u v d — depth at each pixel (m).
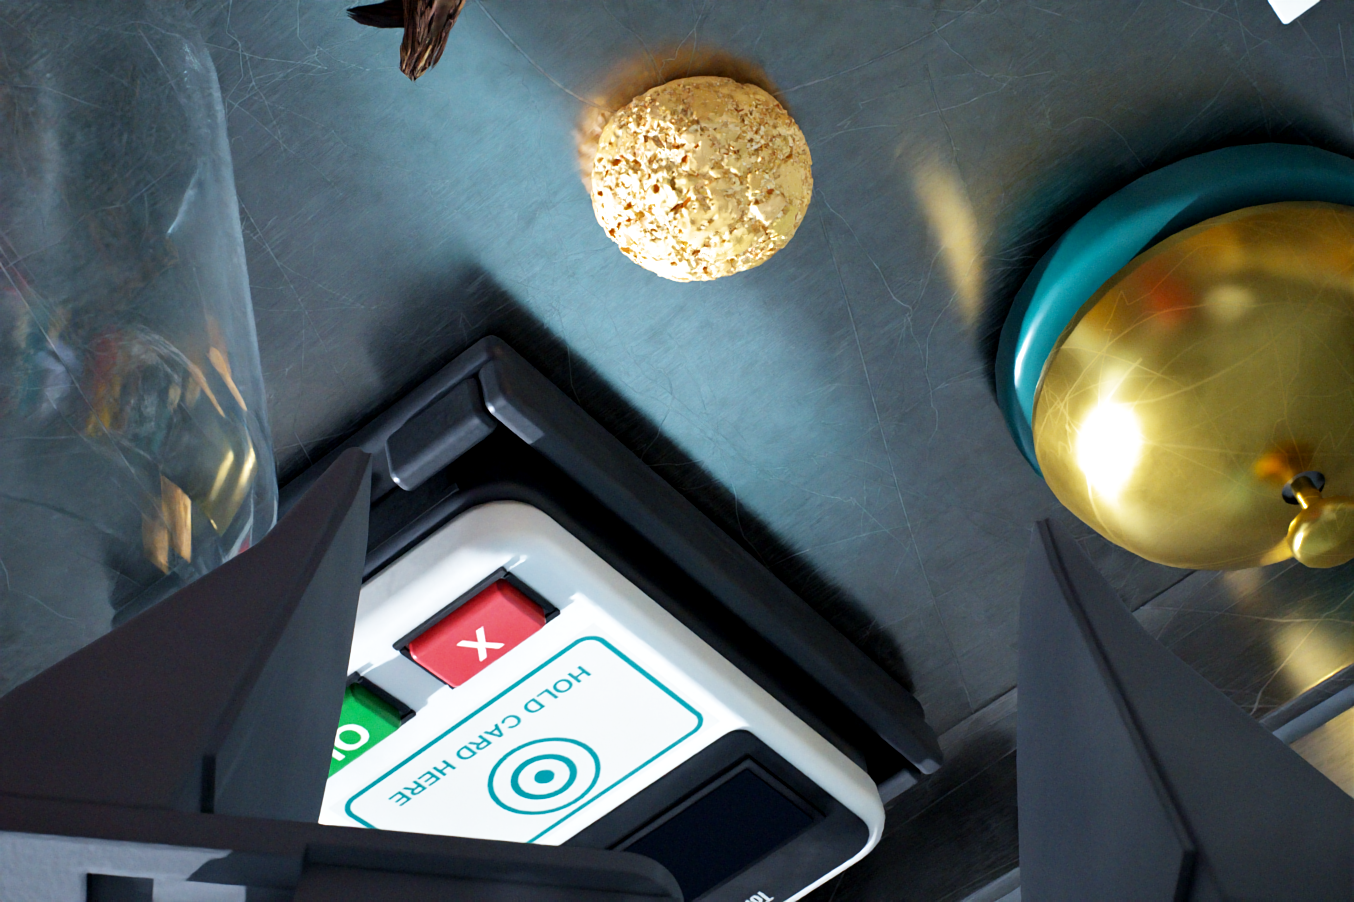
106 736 0.192
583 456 0.421
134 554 0.439
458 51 0.382
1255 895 0.188
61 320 0.401
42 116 0.374
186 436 0.423
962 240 0.431
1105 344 0.418
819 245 0.425
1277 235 0.413
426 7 0.341
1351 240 0.415
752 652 0.468
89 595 0.444
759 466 0.459
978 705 0.522
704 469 0.456
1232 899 0.187
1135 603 0.510
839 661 0.478
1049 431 0.434
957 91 0.409
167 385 0.415
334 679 0.245
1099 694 0.224
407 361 0.422
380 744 0.432
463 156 0.396
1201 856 0.193
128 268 0.397
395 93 0.385
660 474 0.454
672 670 0.436
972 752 0.517
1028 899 0.245
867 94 0.405
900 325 0.442
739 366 0.440
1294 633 0.483
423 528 0.419
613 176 0.393
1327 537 0.409
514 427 0.412
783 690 0.471
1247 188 0.421
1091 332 0.421
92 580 0.441
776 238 0.405
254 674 0.206
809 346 0.441
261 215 0.395
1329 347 0.410
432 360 0.423
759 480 0.461
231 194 0.391
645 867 0.182
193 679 0.203
